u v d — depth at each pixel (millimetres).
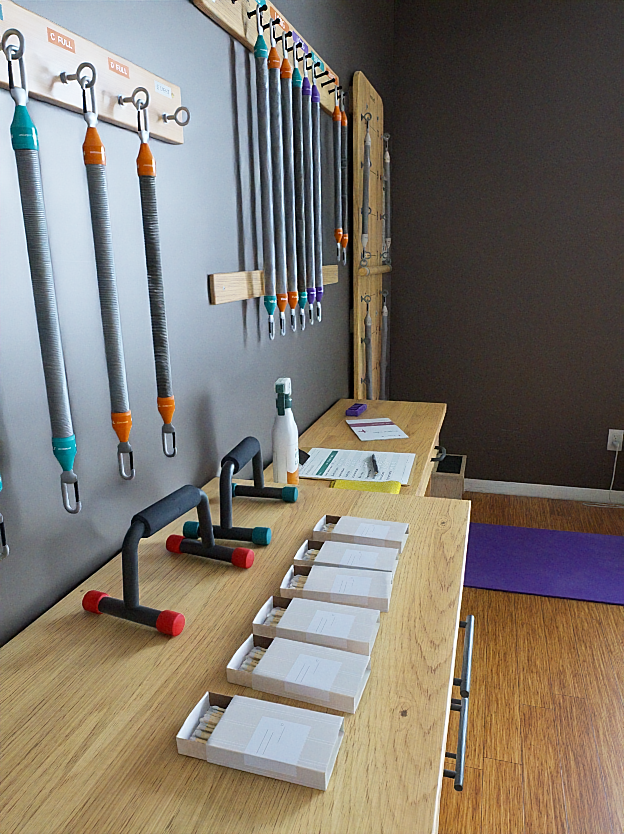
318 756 496
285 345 1620
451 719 1711
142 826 457
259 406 1461
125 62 833
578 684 1836
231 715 544
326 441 1684
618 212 2814
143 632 702
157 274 895
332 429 1800
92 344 833
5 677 627
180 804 476
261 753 501
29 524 735
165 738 544
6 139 663
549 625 2136
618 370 2994
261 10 1200
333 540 908
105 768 511
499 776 1516
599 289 2924
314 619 687
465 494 3328
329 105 1817
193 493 796
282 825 457
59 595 795
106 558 893
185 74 1029
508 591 2352
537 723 1687
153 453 1005
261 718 539
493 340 3134
